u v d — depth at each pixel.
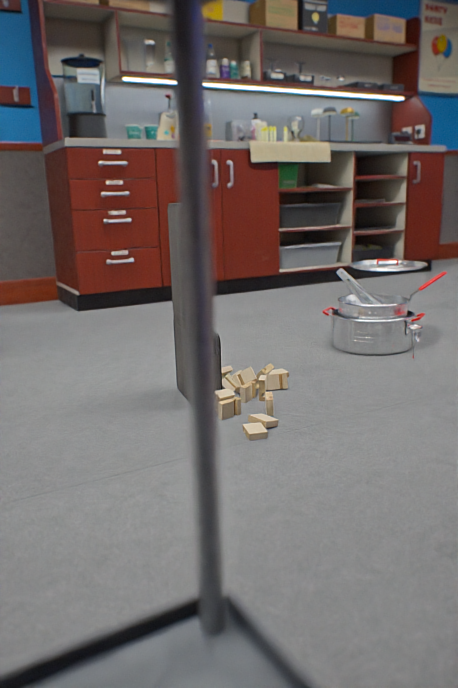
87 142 2.948
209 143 3.264
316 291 3.616
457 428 1.456
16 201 3.365
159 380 1.919
